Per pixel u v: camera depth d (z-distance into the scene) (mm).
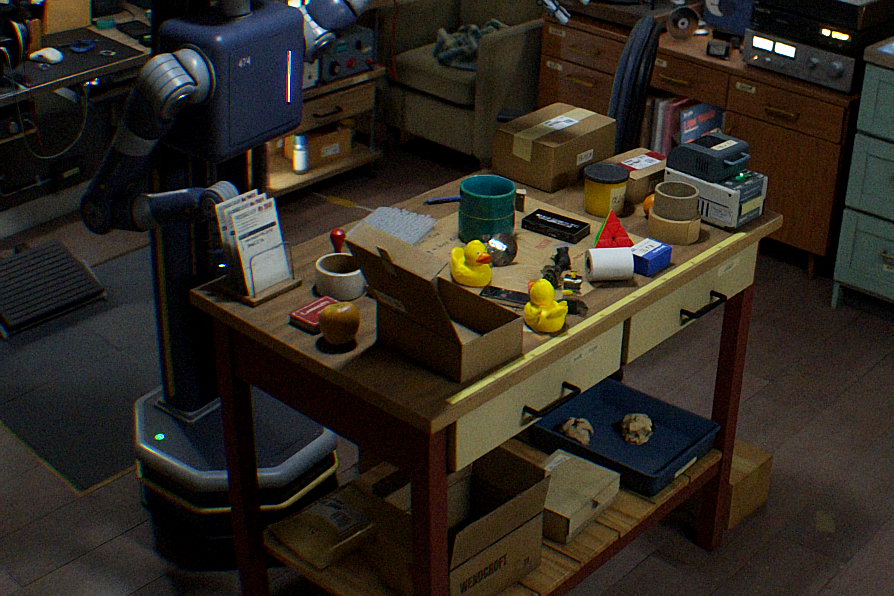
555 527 2729
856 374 4155
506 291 2470
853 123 4497
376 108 5126
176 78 2433
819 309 4523
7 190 4076
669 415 3183
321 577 2499
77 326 3696
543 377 2346
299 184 4647
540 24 5003
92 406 3340
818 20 4476
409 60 4999
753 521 3391
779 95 4527
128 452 3191
